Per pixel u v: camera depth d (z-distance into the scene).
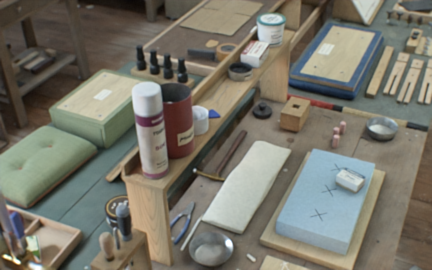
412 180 1.643
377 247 1.421
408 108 2.089
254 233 1.475
